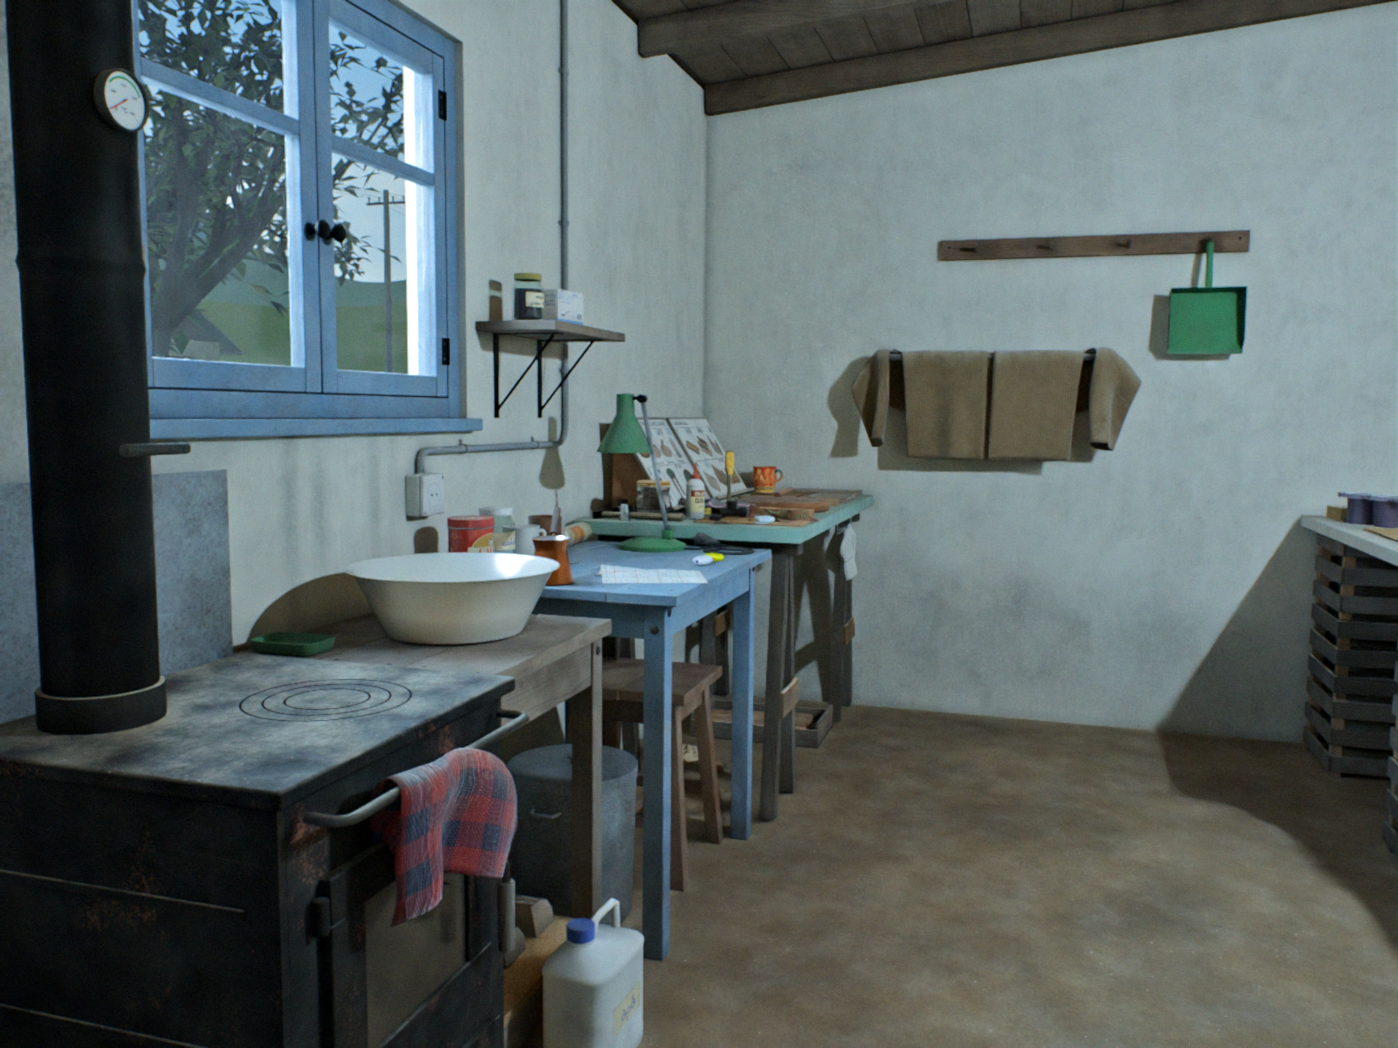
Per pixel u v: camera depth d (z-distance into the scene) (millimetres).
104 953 1133
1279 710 3787
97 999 1142
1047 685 4003
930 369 3905
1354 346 3617
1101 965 2231
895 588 4130
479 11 2501
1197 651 3845
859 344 4083
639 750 3357
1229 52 3641
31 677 1416
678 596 2119
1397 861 2773
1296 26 3578
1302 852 2824
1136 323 3801
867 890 2571
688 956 2250
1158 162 3734
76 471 1184
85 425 1183
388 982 1541
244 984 1084
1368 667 3654
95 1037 1148
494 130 2590
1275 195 3642
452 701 1364
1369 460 3636
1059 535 3942
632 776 2377
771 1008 2056
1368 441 3631
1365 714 3366
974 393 3868
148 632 1254
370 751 1174
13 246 1400
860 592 4170
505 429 2704
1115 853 2804
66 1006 1155
